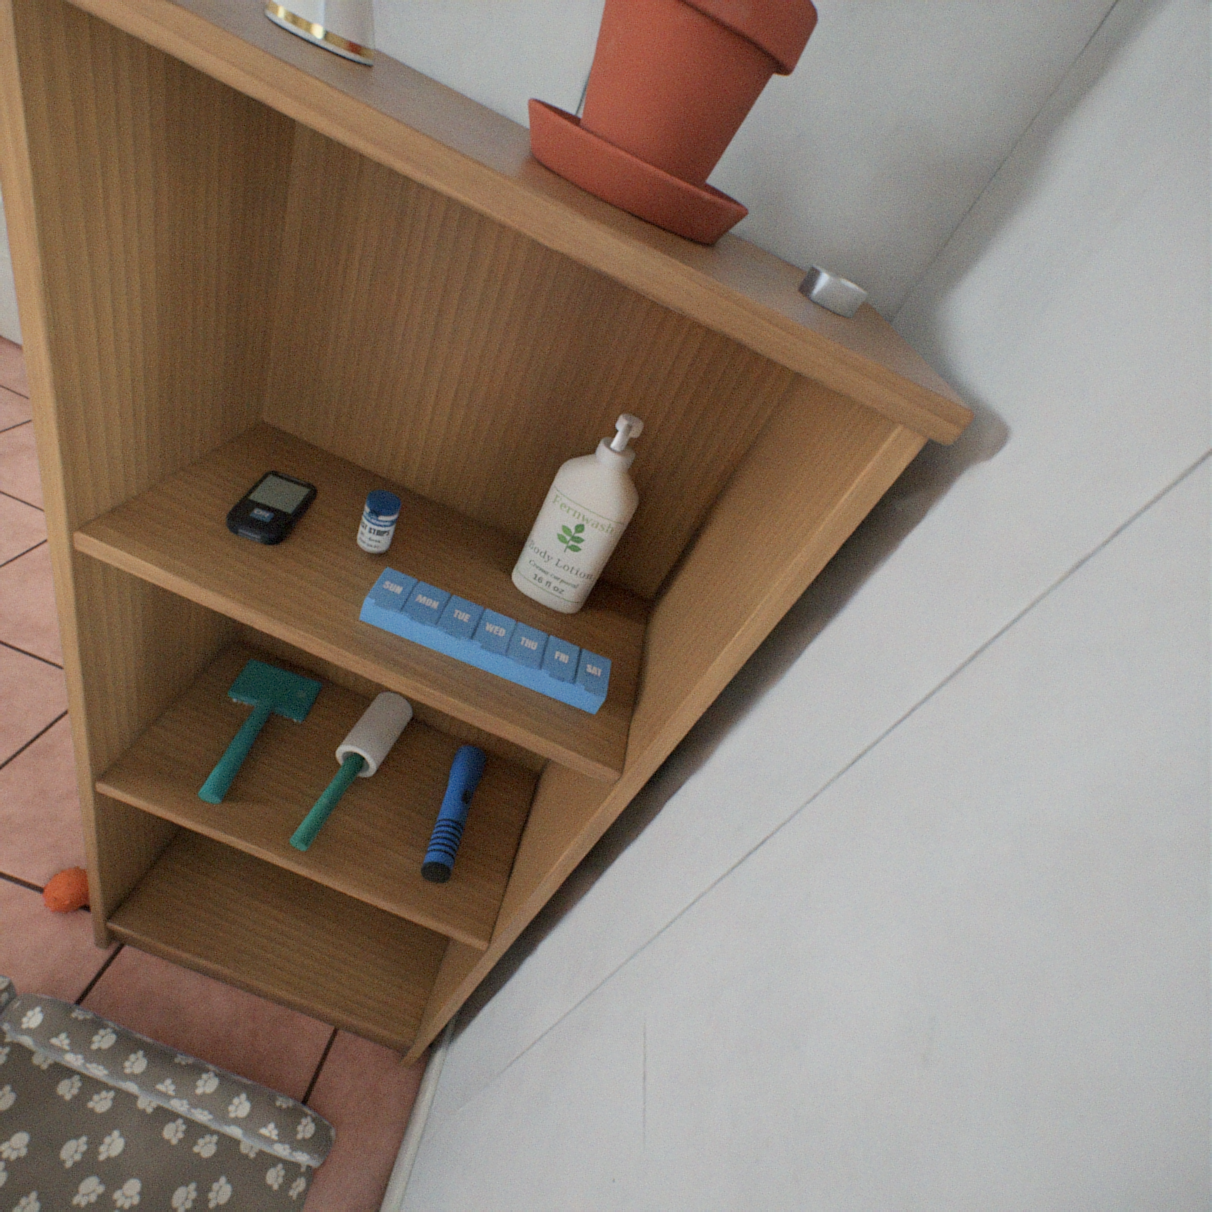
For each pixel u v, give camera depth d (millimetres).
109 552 492
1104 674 219
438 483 689
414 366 622
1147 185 313
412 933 1038
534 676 540
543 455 647
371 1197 867
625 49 334
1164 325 263
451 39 500
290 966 942
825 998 275
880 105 473
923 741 287
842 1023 260
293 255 585
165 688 750
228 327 559
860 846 296
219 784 713
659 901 477
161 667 718
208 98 431
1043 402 312
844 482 358
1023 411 324
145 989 933
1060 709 229
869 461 339
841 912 289
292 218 568
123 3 284
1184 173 293
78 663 572
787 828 359
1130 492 242
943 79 459
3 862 979
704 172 376
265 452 648
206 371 557
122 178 395
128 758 720
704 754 520
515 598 631
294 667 893
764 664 486
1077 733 219
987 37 444
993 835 232
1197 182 283
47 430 433
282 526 558
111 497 512
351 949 988
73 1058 800
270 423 689
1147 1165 155
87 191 377
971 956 220
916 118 473
